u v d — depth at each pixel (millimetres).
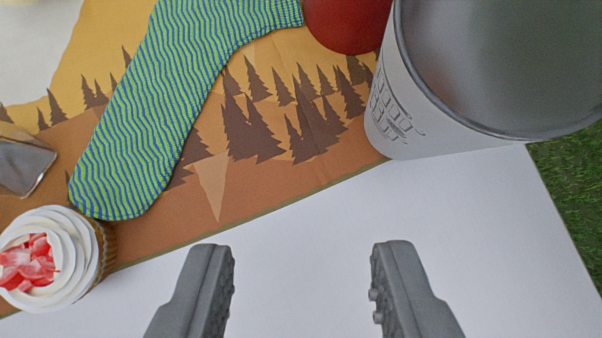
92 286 233
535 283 261
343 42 260
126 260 261
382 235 265
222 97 277
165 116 266
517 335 256
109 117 266
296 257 263
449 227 265
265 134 273
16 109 275
